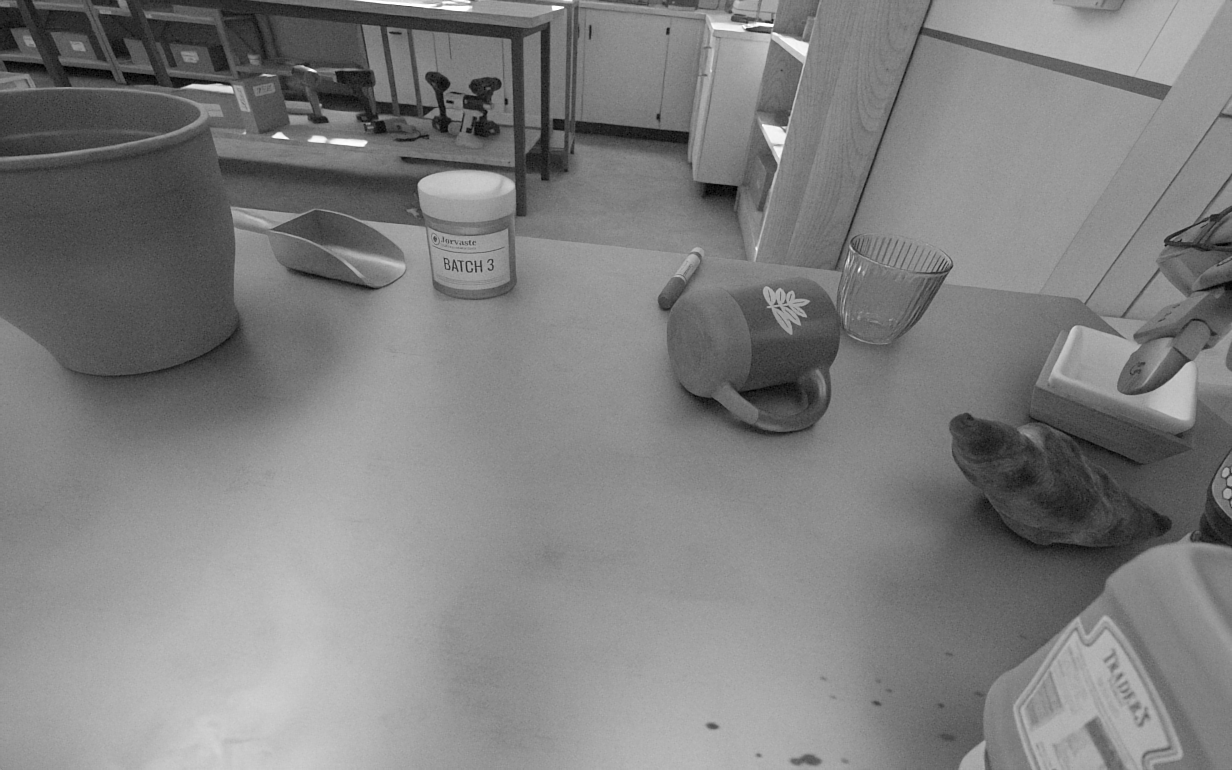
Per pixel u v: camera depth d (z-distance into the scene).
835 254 2.372
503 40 4.029
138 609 0.271
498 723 0.244
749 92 3.015
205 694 0.244
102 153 0.310
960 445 0.318
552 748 0.238
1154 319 0.354
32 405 0.376
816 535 0.341
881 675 0.274
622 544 0.325
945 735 0.255
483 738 0.239
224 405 0.391
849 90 1.980
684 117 4.255
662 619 0.289
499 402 0.417
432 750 0.234
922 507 0.366
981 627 0.300
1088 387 0.410
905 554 0.335
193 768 0.222
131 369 0.404
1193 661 0.149
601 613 0.289
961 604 0.310
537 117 3.711
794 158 2.142
